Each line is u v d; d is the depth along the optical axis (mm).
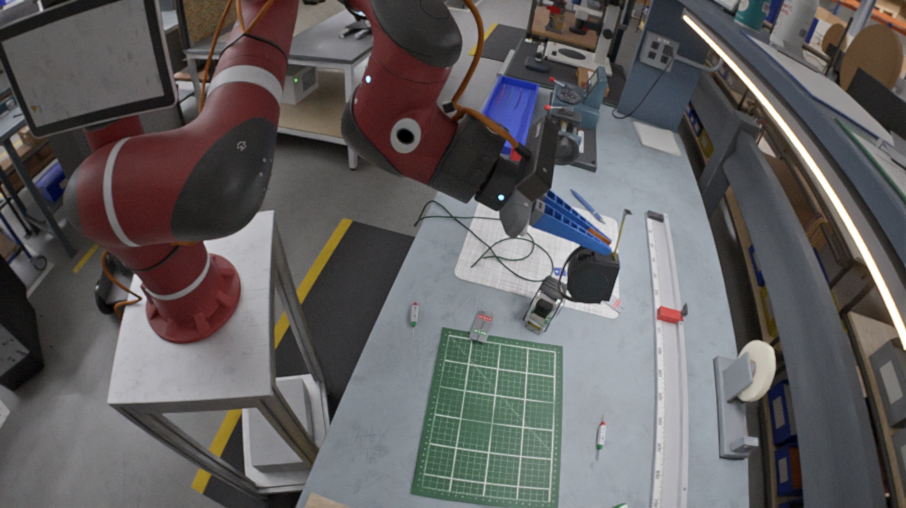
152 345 586
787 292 871
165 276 533
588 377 689
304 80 2521
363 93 400
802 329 774
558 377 682
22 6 1313
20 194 1994
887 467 667
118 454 1129
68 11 252
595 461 583
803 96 332
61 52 280
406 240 2095
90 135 359
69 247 1684
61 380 1247
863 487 414
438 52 348
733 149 1339
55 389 1209
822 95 354
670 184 1147
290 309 1055
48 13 242
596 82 1195
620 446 602
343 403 611
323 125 2364
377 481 534
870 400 837
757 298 1785
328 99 2600
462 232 899
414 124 400
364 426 590
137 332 595
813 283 756
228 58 440
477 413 625
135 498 1037
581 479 561
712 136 1532
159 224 366
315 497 499
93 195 328
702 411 650
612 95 1549
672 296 823
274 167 2412
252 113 417
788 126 395
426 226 899
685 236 987
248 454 1146
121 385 521
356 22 2279
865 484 412
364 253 2005
